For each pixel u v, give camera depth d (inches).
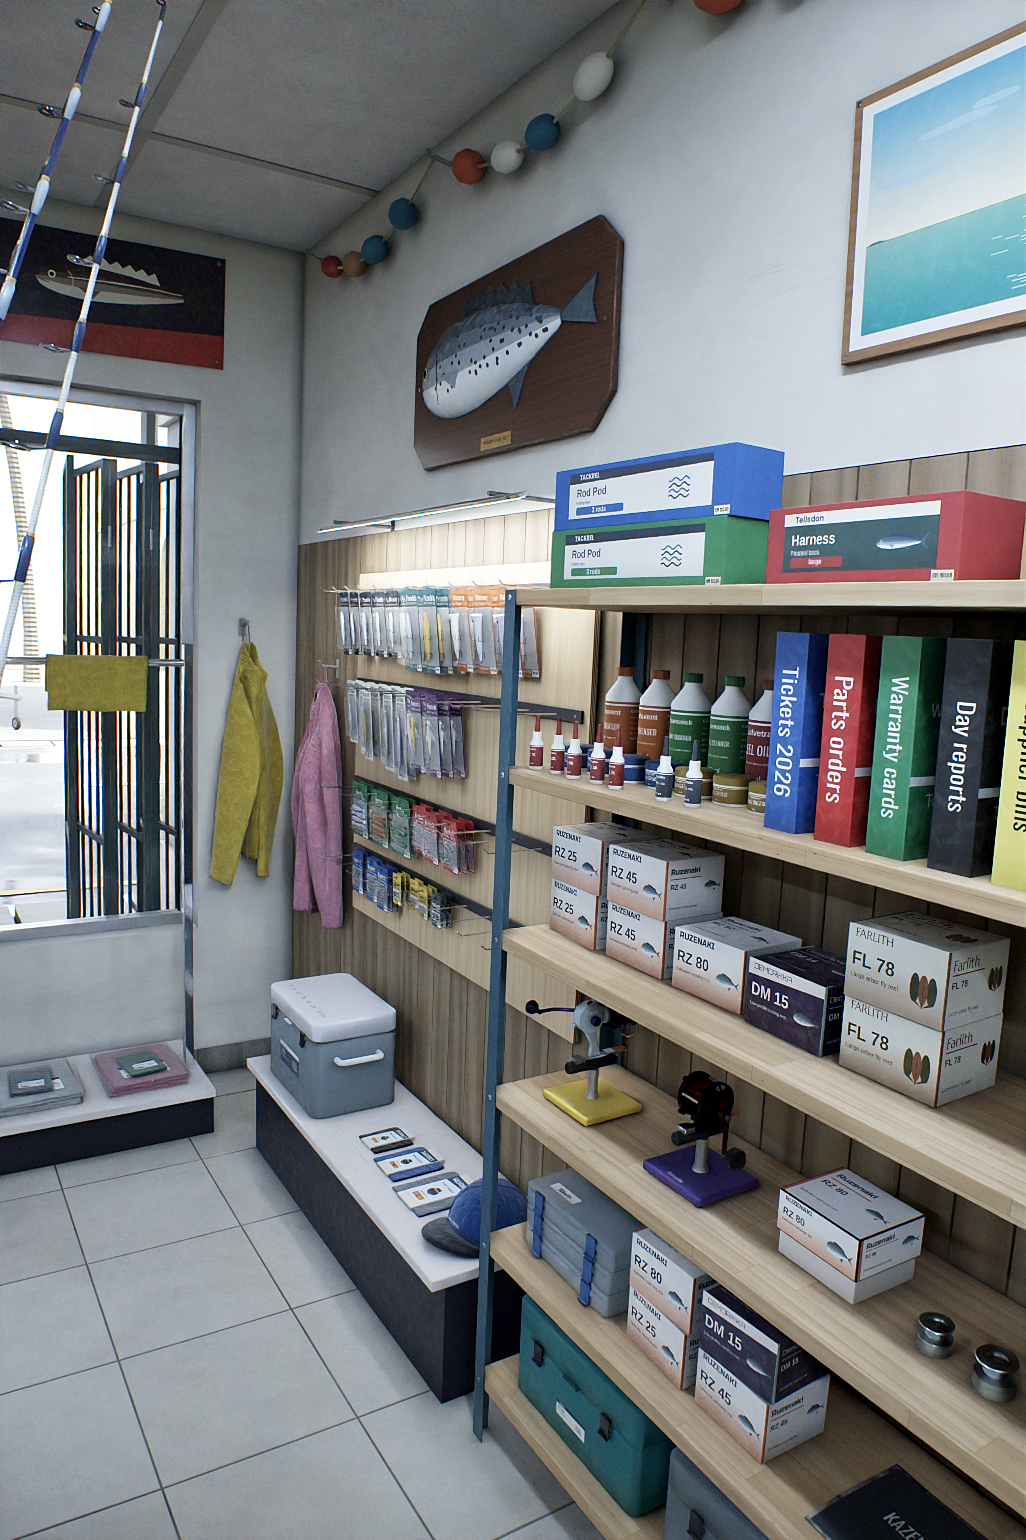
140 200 120.94
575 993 86.57
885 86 57.99
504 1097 75.61
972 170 52.94
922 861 46.99
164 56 88.69
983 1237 55.13
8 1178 114.69
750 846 53.10
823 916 64.47
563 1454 71.75
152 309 128.02
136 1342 89.29
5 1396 81.65
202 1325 92.14
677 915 66.13
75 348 22.69
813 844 50.01
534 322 87.32
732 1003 60.93
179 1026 142.06
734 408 69.64
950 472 55.65
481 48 86.25
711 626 72.31
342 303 126.84
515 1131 97.27
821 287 62.78
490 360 92.36
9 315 119.62
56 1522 69.94
